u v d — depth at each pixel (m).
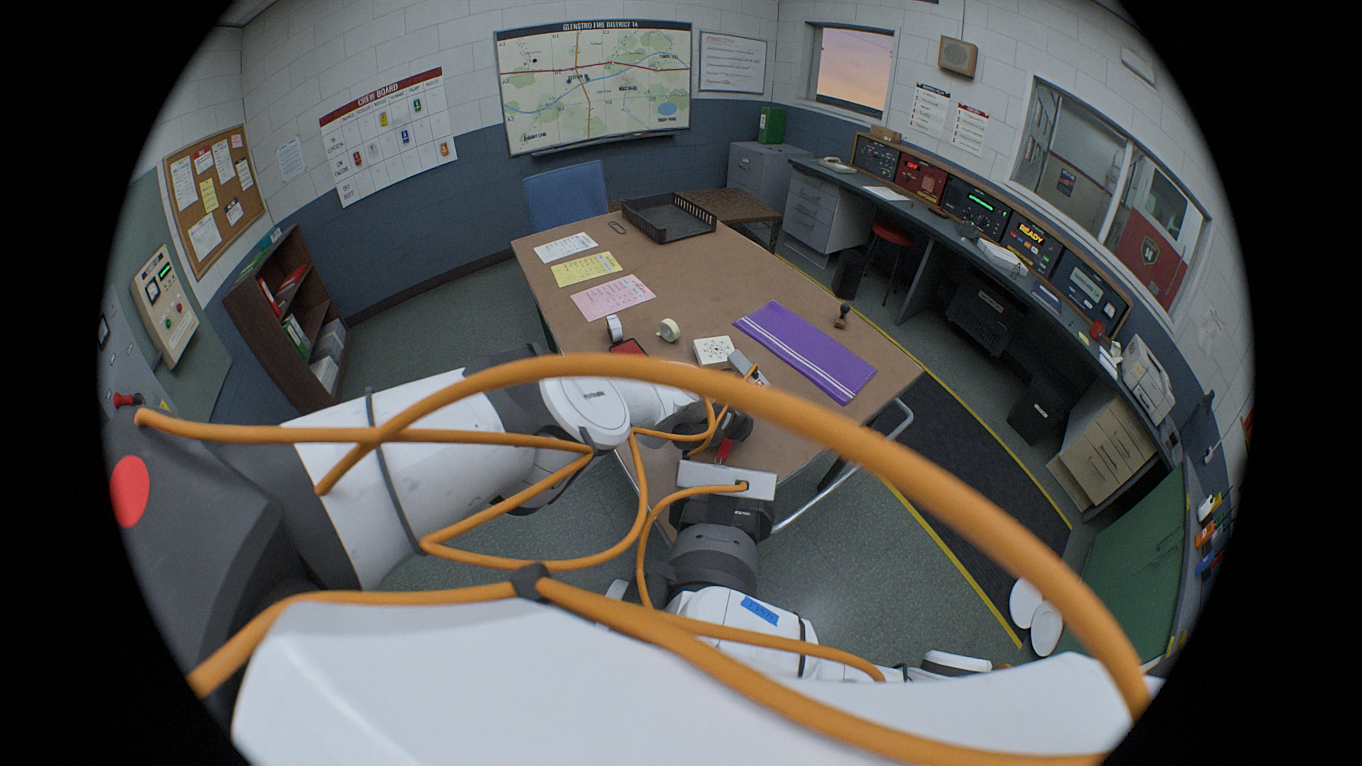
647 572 0.252
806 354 0.869
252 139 0.729
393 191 1.784
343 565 0.084
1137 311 0.796
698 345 0.842
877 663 0.871
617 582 1.005
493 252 2.563
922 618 0.959
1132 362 0.722
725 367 0.824
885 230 2.028
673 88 2.335
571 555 1.200
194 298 0.481
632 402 0.360
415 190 1.884
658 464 0.666
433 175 1.897
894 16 1.343
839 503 1.342
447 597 0.073
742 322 0.947
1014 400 1.695
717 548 0.290
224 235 0.687
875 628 0.969
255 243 1.033
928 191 1.827
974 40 0.995
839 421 0.051
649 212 1.458
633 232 1.325
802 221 2.448
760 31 2.202
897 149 1.881
